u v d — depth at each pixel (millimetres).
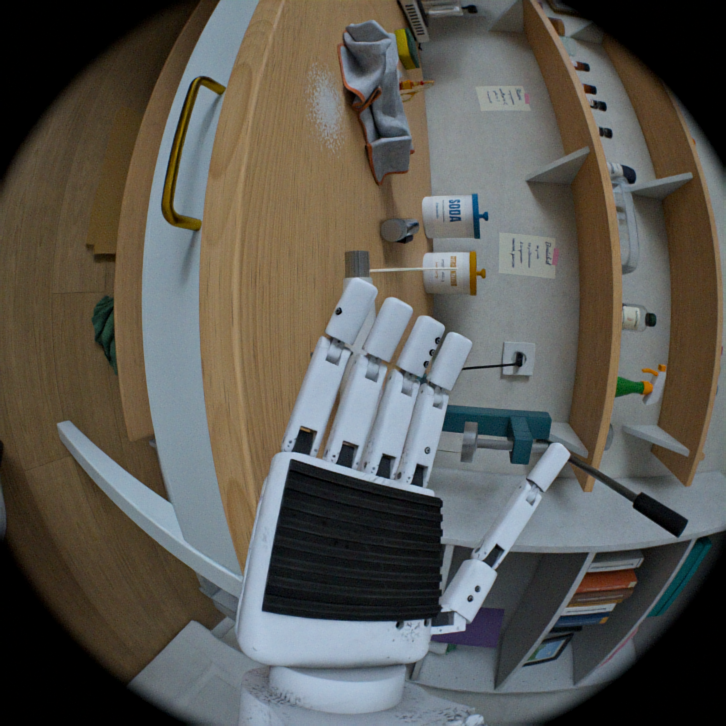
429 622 92
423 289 614
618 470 616
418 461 143
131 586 675
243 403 160
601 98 464
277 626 69
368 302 136
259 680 63
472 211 545
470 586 112
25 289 429
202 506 245
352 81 229
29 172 330
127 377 612
